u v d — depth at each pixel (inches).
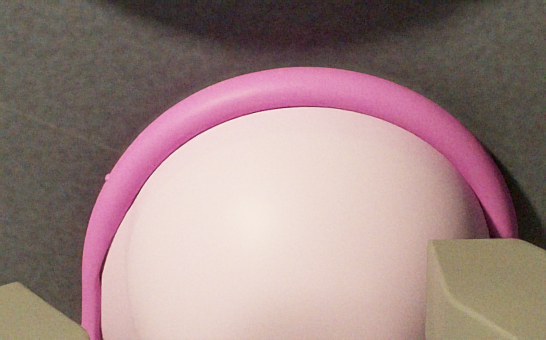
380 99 8.68
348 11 8.66
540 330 6.25
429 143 8.84
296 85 8.65
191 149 8.78
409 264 8.37
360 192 8.36
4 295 7.14
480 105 8.98
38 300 7.00
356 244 8.27
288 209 8.30
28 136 9.18
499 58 8.80
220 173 8.51
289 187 8.34
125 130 9.13
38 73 8.93
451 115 8.89
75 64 8.89
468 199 8.87
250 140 8.57
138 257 8.81
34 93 9.01
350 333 8.33
